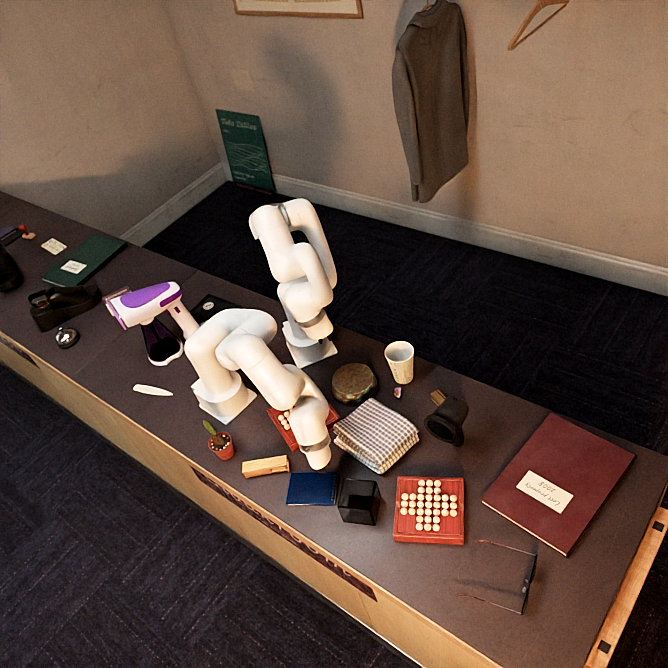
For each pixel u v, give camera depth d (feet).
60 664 7.400
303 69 11.116
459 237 11.459
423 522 4.507
